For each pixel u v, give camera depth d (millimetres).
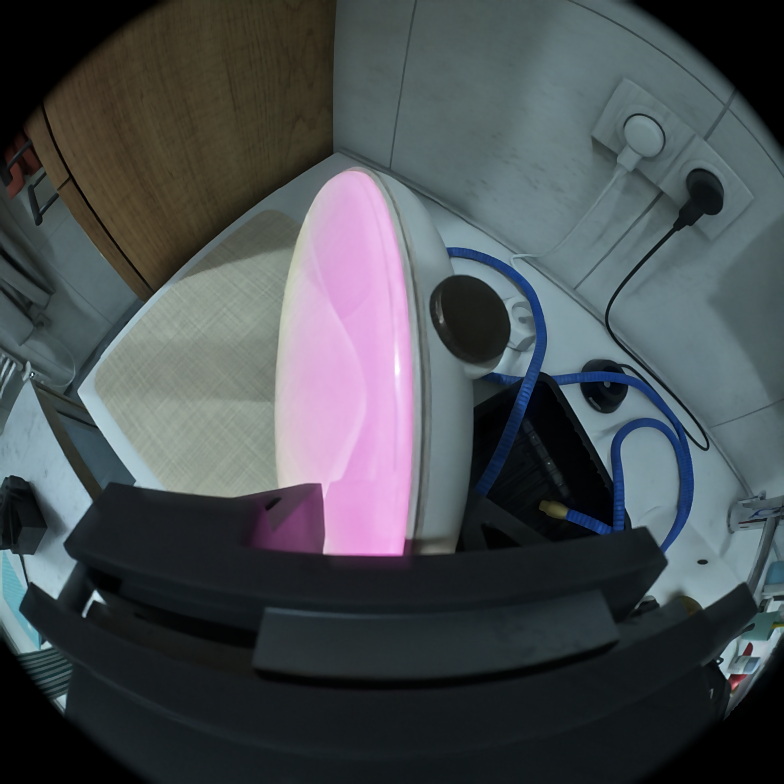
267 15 169
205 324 340
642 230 270
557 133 249
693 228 221
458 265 396
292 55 249
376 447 65
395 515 64
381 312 66
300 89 307
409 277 65
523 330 350
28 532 277
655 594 412
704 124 125
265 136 333
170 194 285
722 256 213
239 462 305
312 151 422
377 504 65
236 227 384
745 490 359
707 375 325
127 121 169
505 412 329
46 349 886
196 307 344
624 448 354
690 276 262
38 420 368
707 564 352
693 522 337
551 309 395
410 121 340
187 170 281
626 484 342
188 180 292
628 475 346
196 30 131
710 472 361
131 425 300
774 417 255
